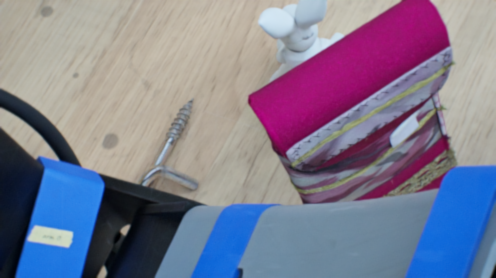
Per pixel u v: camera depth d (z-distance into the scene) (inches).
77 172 17.38
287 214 14.39
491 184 10.84
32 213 16.86
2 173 16.13
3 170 16.14
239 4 31.12
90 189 17.14
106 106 30.59
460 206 10.97
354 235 12.92
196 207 16.29
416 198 12.26
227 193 28.60
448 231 10.89
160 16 31.53
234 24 30.86
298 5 25.54
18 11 32.71
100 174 17.89
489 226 10.62
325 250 13.26
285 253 13.92
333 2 30.47
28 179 16.65
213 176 28.91
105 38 31.61
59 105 30.94
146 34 31.36
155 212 16.96
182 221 16.19
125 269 16.83
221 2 31.28
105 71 31.11
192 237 15.77
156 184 29.17
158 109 30.18
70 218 17.01
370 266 12.28
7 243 16.56
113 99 30.64
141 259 16.76
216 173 28.93
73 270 16.98
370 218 12.83
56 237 16.90
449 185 11.23
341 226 13.26
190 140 29.53
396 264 11.84
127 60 31.11
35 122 17.77
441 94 28.51
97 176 17.59
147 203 17.59
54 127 18.16
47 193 16.90
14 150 16.25
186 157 29.33
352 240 12.90
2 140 15.98
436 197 11.27
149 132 29.92
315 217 13.84
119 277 16.81
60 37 31.97
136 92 30.58
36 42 32.07
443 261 10.72
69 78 31.27
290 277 13.55
